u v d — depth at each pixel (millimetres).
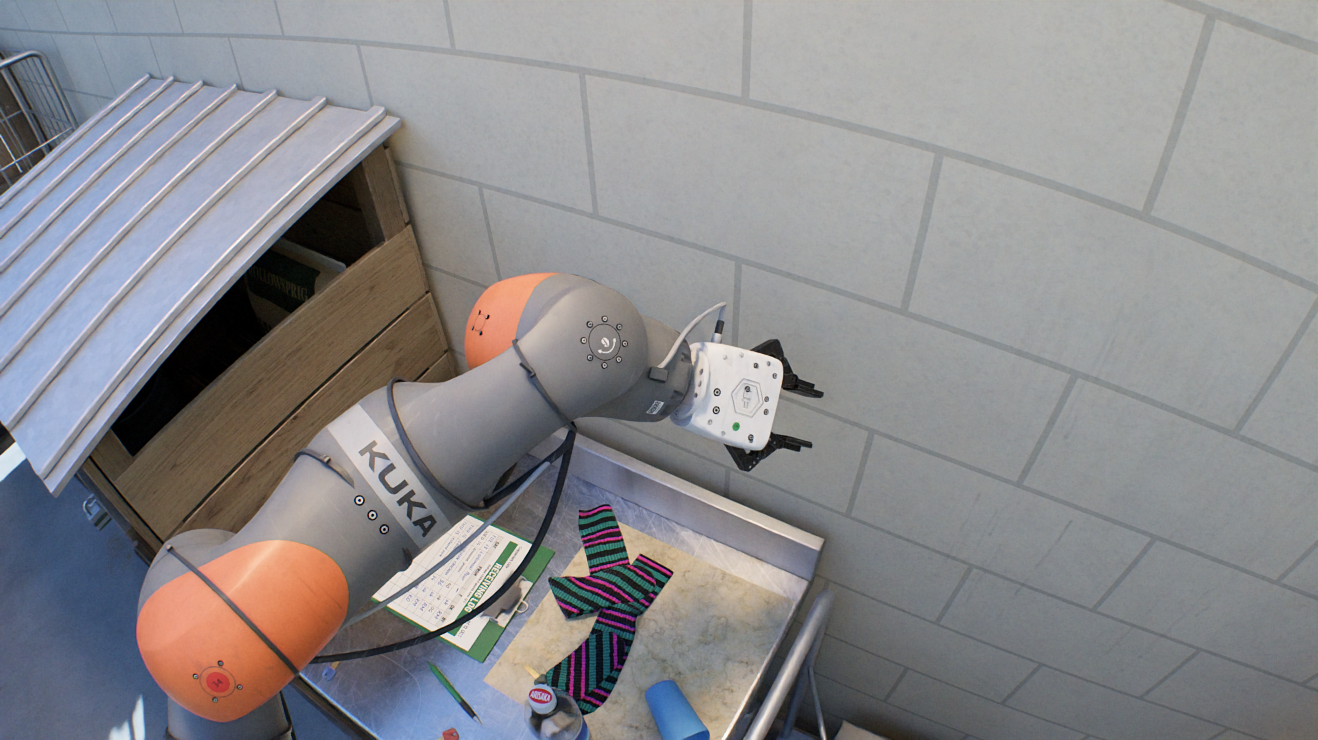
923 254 721
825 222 758
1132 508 778
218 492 912
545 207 960
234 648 422
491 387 554
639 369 618
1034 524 883
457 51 848
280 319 1218
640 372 620
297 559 471
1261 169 474
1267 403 595
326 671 1016
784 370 789
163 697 1740
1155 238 573
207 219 891
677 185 825
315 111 1016
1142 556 815
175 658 404
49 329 804
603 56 754
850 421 936
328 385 1061
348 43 933
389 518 527
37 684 1702
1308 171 448
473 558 1172
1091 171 570
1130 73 495
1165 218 555
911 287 755
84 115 1709
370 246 1199
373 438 534
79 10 1313
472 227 1068
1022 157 599
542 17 755
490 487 638
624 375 604
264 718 531
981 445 846
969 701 1264
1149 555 808
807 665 1282
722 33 669
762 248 824
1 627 1830
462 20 810
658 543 1198
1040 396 755
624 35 723
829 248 777
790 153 724
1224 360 600
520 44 795
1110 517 806
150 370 730
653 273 941
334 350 1050
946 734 1406
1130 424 710
